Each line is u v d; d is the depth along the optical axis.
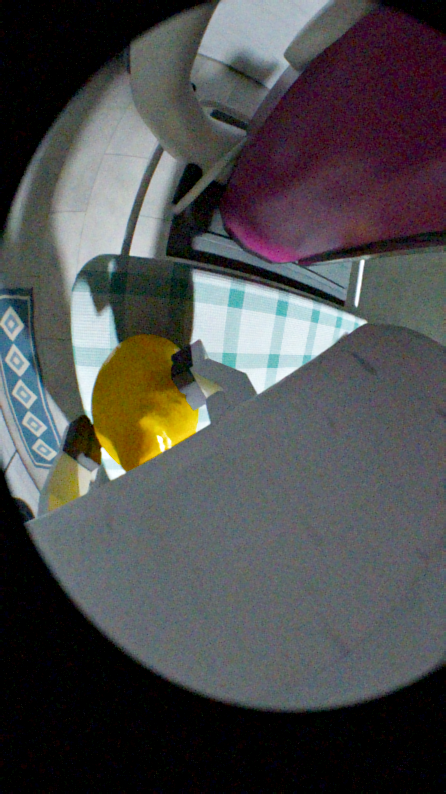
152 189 0.485
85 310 0.054
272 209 0.070
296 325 0.167
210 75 0.303
